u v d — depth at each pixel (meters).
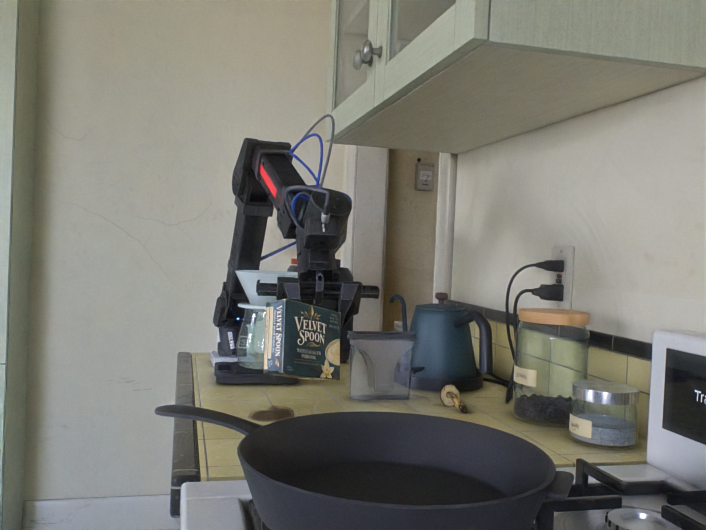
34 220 2.586
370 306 2.715
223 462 0.772
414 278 2.956
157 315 2.704
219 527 0.591
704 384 0.740
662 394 0.806
